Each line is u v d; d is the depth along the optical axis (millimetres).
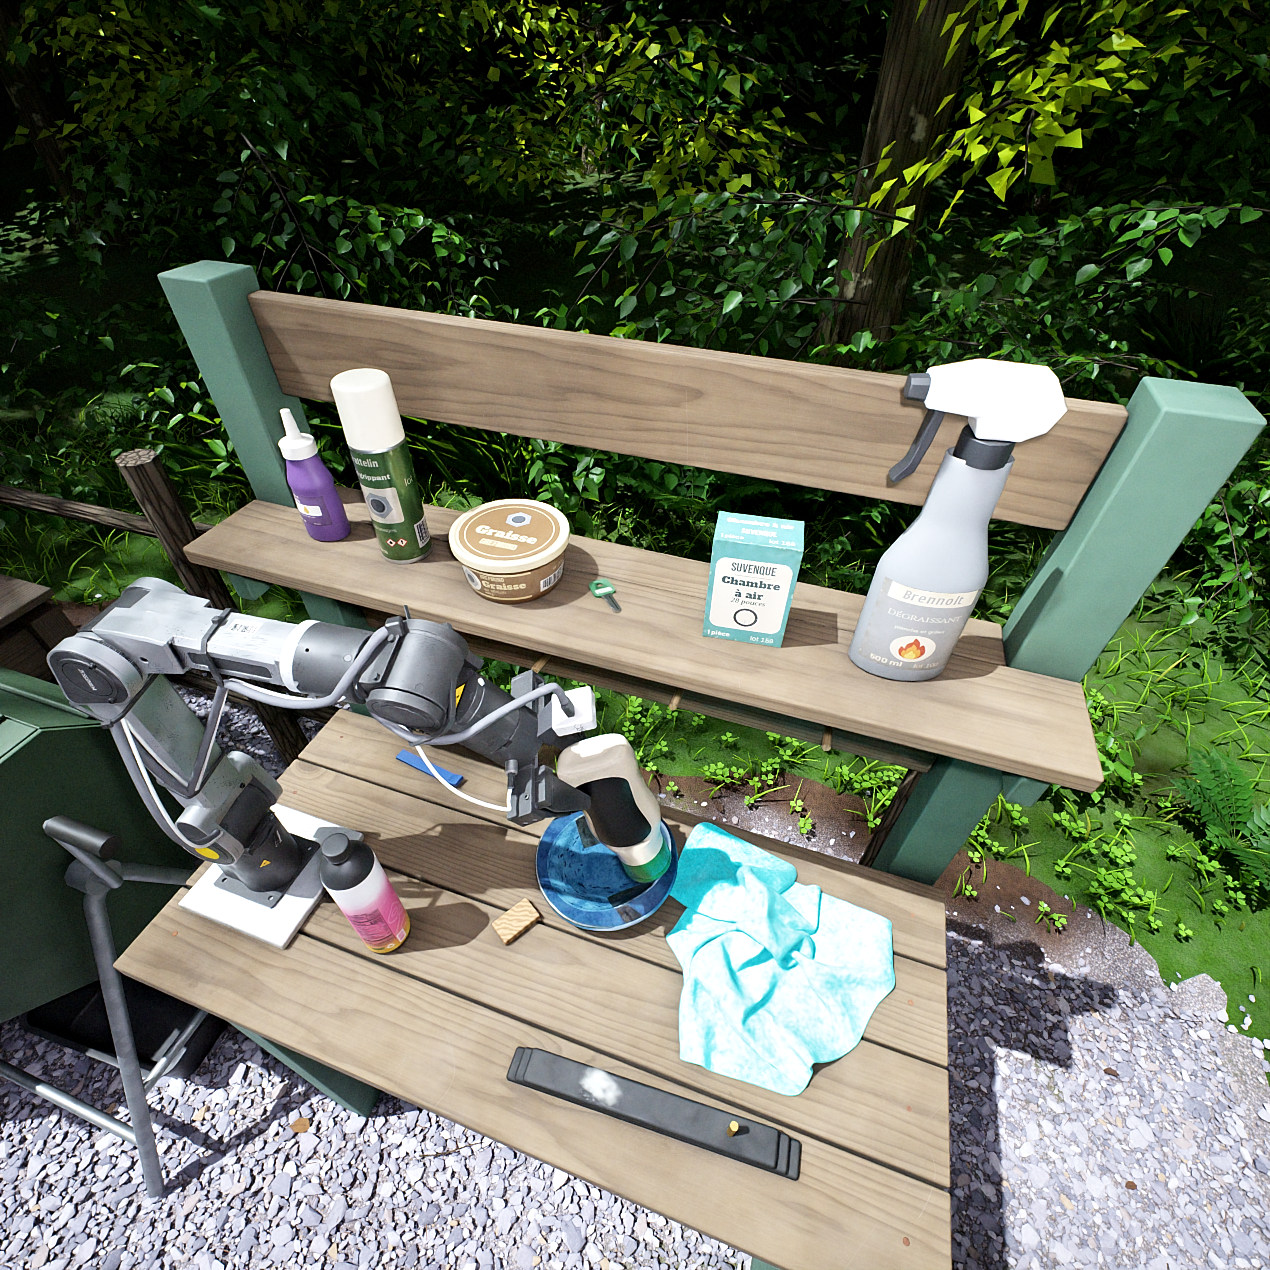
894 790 1830
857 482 549
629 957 751
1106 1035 1427
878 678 564
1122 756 1821
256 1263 1150
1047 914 1628
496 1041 686
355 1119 1292
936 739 518
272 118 3165
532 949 755
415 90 6963
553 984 728
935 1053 685
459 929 771
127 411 3358
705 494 2725
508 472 2828
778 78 4318
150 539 2715
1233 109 3869
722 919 774
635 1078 664
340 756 952
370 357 625
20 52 3017
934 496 460
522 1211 1206
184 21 3221
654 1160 615
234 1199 1212
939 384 401
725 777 1914
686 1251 1161
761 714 778
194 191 3516
